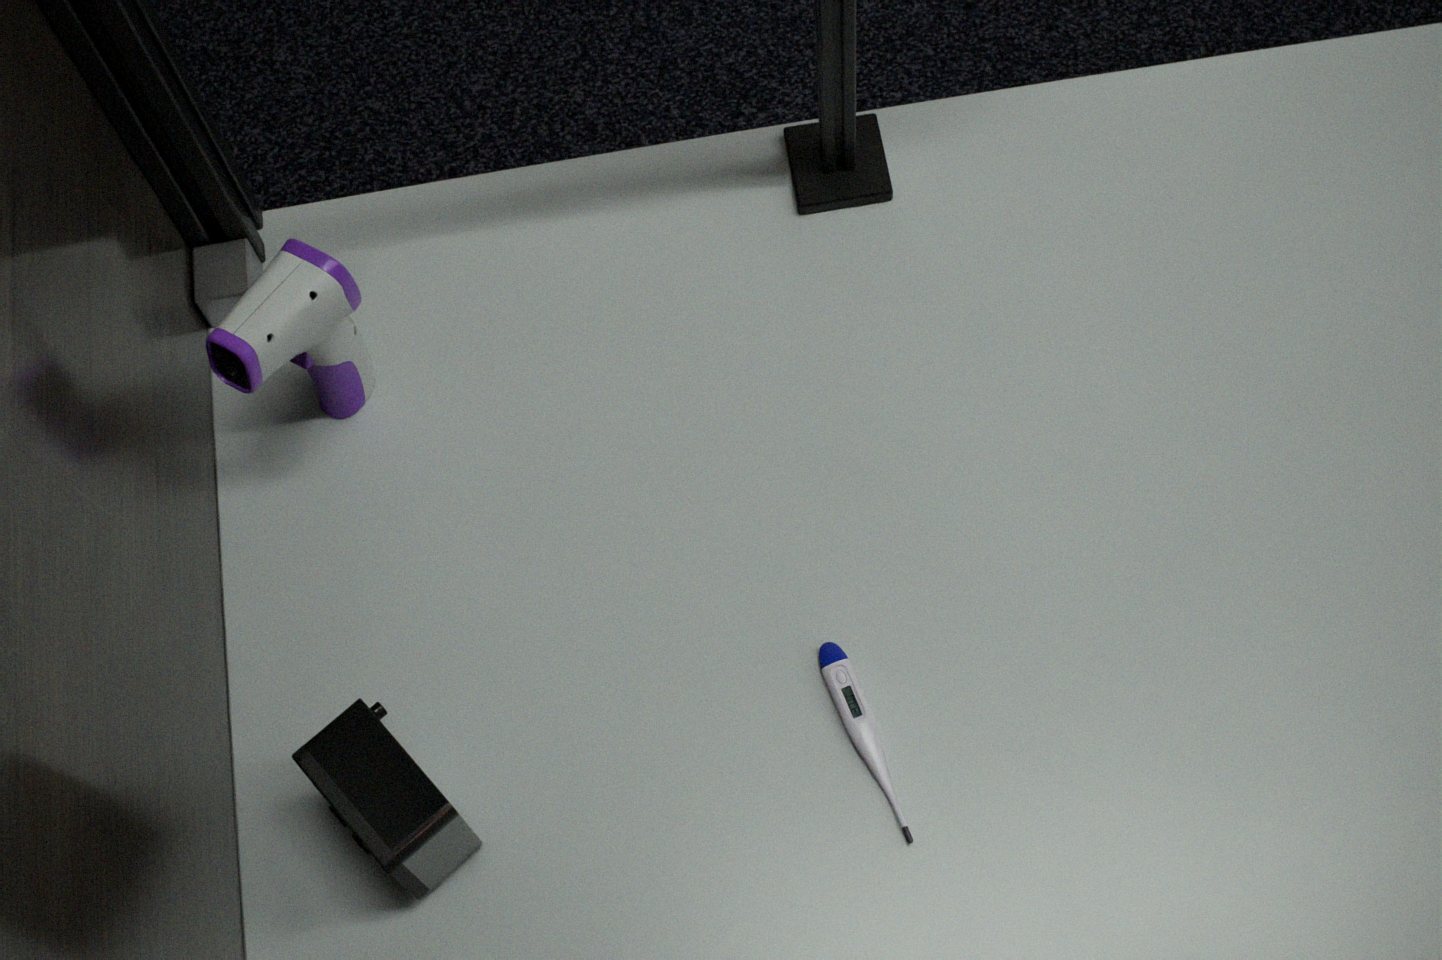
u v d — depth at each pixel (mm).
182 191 1157
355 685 1132
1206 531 1137
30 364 885
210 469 1179
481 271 1232
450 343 1214
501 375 1203
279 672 1138
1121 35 2140
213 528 1164
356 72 2182
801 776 1096
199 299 1196
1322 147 1231
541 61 2172
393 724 1122
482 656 1134
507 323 1217
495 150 2131
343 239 1247
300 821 1103
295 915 1083
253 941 1078
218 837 1065
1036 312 1198
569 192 1251
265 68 2192
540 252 1235
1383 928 1044
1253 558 1129
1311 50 1259
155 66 1041
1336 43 1260
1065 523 1144
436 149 2136
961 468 1161
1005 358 1187
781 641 1127
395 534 1167
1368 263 1198
